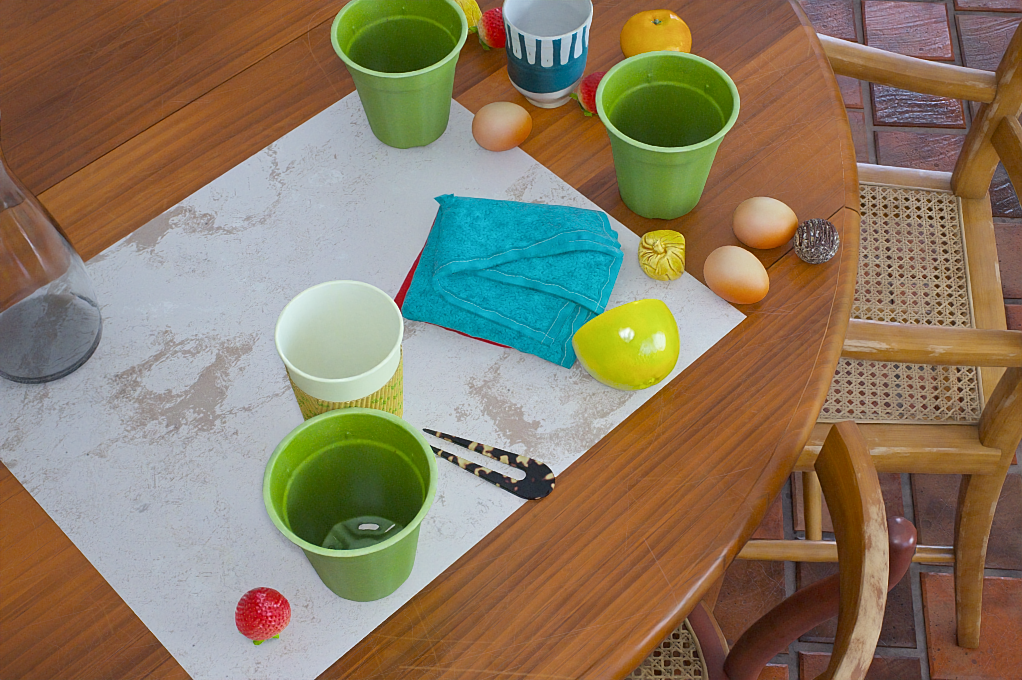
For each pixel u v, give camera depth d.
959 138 2.386
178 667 1.030
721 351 1.189
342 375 1.124
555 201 1.289
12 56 1.416
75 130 1.354
